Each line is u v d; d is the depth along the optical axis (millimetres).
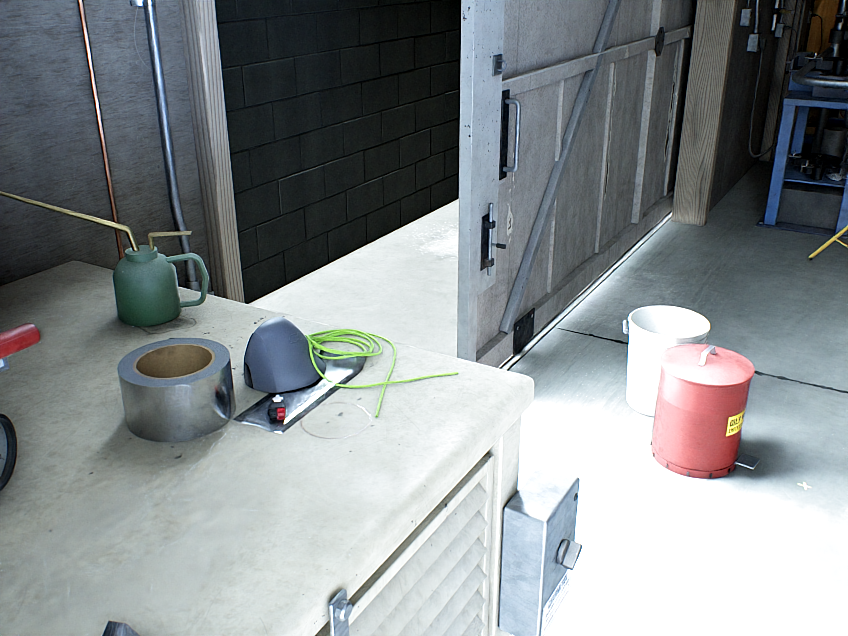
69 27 1277
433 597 897
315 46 4431
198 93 1498
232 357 1007
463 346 3333
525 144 3522
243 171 4147
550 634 2275
